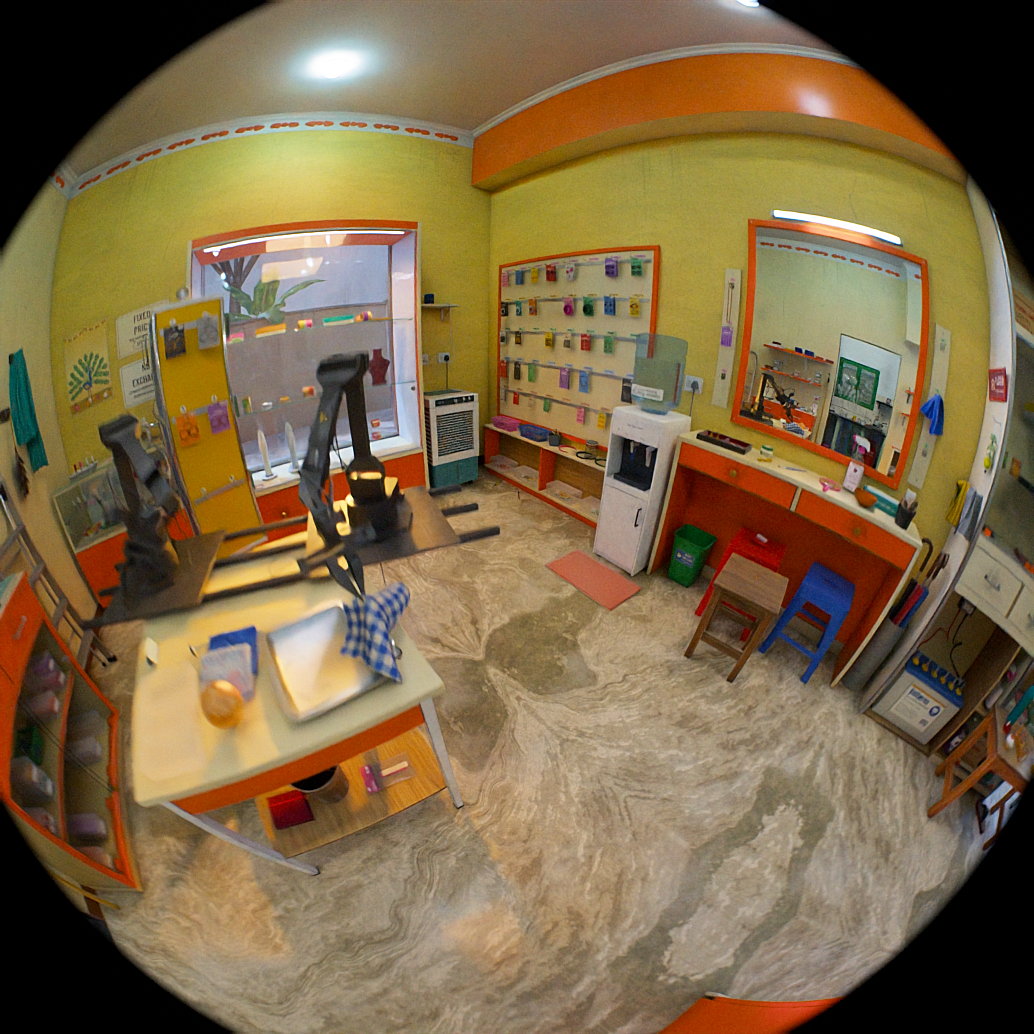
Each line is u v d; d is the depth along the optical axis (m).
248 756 0.368
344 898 0.570
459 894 0.649
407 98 1.128
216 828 0.351
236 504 1.025
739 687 1.289
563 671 1.442
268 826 0.581
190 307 0.643
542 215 1.989
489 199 2.261
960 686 0.555
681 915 0.518
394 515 0.924
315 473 0.577
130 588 0.346
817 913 0.303
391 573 1.999
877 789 0.622
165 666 0.461
